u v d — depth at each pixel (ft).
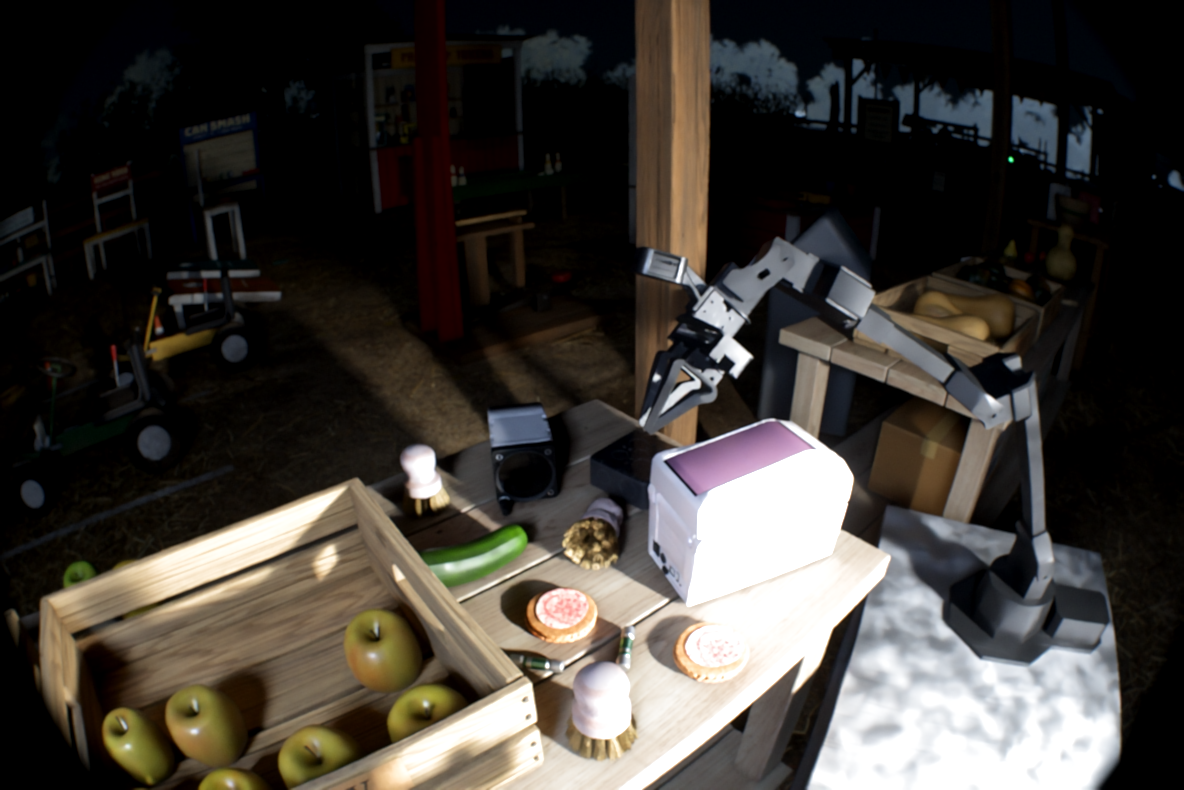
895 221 23.245
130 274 19.284
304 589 2.048
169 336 9.788
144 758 1.123
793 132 51.172
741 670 1.824
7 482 6.233
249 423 8.123
